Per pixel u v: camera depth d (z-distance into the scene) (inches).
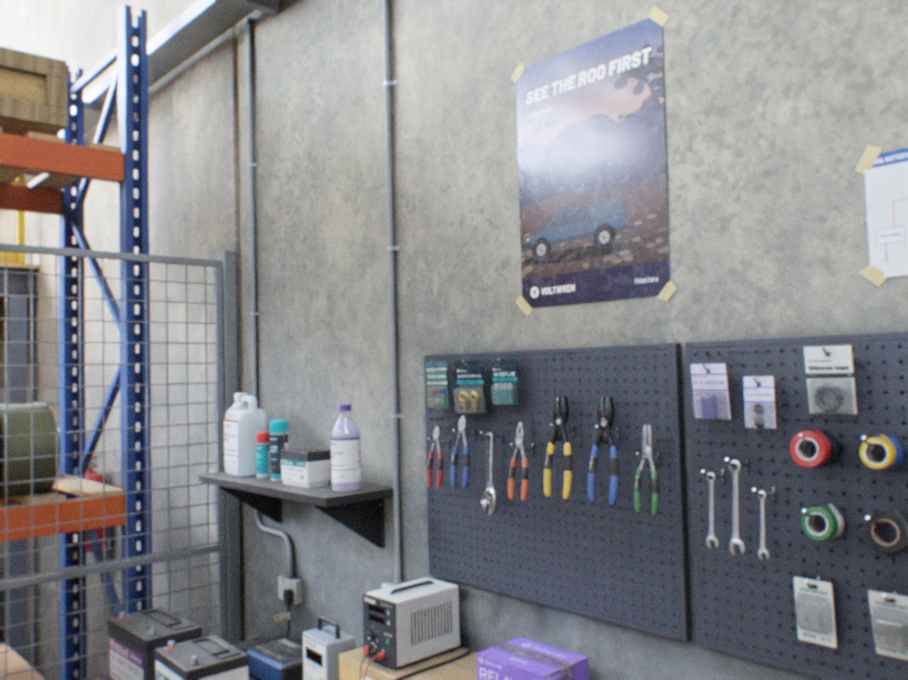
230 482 101.30
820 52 56.52
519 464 76.52
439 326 86.74
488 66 81.51
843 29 55.36
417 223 89.73
